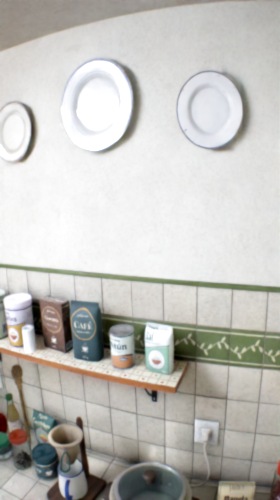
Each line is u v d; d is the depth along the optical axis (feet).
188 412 3.889
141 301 3.841
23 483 3.884
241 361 3.557
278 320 3.345
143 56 3.372
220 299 3.525
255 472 3.728
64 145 3.873
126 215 3.758
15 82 3.967
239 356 3.556
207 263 3.541
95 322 3.738
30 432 4.855
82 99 3.667
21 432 4.206
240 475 3.806
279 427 3.527
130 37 3.377
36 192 4.119
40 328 4.434
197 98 3.247
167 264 3.694
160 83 3.369
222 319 3.553
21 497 3.658
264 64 2.978
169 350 3.491
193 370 3.770
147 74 3.396
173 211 3.569
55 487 3.813
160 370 3.559
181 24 3.172
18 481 3.905
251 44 2.980
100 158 3.746
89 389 4.333
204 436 3.750
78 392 4.410
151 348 3.554
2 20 3.021
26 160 4.095
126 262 3.856
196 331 3.683
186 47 3.205
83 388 4.369
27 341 3.959
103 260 3.953
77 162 3.852
